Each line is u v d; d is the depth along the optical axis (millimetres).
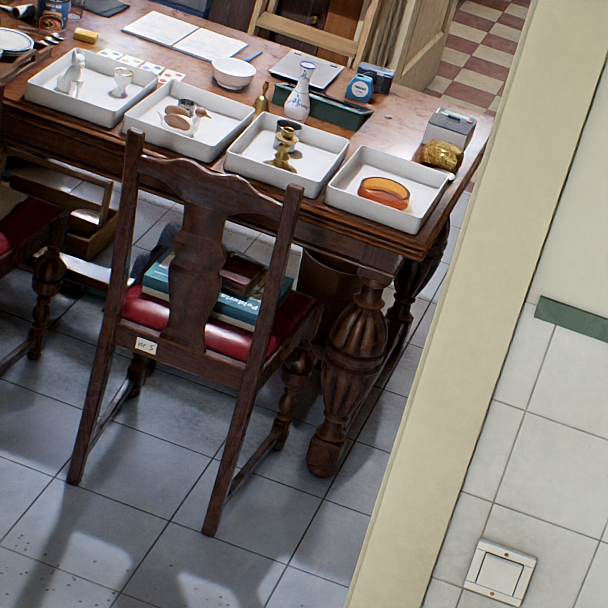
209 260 3542
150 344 3698
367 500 4121
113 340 3713
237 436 3724
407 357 4818
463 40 7557
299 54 4558
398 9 5873
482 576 2171
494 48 7576
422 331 4983
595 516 2109
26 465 3860
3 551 3563
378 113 4380
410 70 6347
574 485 2098
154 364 4409
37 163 4804
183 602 3582
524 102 1898
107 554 3655
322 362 4017
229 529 3861
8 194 3958
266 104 4148
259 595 3676
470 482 2130
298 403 4435
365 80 4391
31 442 3946
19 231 3905
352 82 4397
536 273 1993
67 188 5179
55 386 4186
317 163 3975
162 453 4057
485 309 2013
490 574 2166
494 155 1932
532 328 2023
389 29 5897
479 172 1957
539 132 1909
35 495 3769
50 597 3474
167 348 3693
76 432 4034
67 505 3770
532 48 1871
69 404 4133
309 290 4650
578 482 2095
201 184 3421
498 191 1949
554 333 2019
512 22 8009
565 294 1996
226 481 3765
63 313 4510
